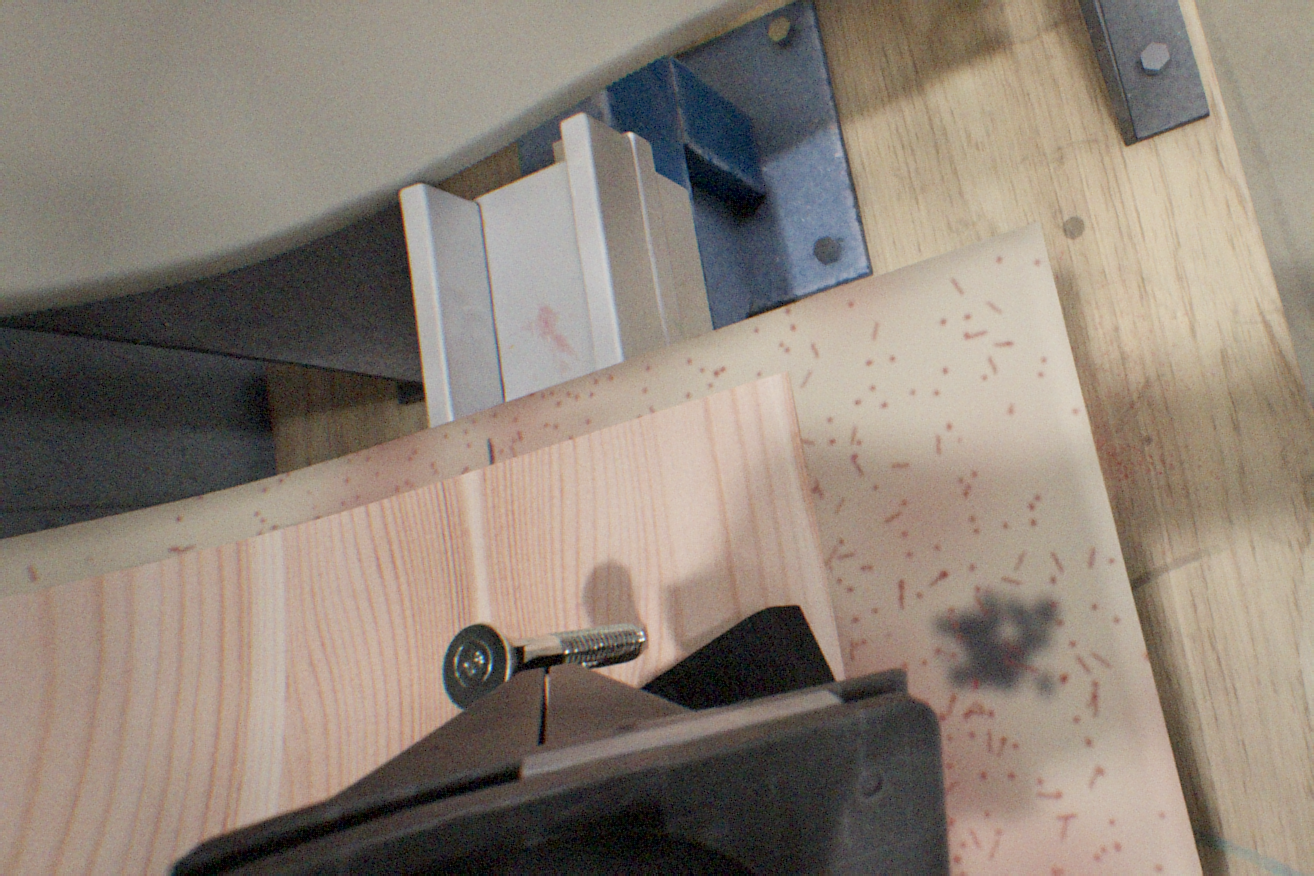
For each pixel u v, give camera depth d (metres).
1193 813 0.357
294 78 0.252
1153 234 0.386
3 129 0.265
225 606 0.285
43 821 0.287
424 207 0.302
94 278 0.326
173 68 0.247
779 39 0.442
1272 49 1.277
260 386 0.553
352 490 0.279
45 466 0.484
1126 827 0.196
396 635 0.266
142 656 0.289
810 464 0.230
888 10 0.439
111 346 0.512
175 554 0.293
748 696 0.199
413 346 0.483
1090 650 0.202
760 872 0.101
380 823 0.086
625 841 0.090
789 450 0.231
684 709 0.141
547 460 0.255
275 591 0.281
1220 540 0.364
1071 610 0.204
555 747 0.105
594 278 0.275
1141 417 0.379
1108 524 0.204
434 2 0.239
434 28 0.246
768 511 0.231
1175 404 0.375
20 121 0.263
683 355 0.245
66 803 0.286
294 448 0.535
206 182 0.285
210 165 0.279
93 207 0.293
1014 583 0.209
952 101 0.423
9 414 0.483
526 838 0.088
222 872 0.091
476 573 0.259
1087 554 0.204
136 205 0.293
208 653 0.284
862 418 0.226
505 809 0.088
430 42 0.250
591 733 0.132
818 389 0.231
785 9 0.449
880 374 0.226
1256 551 0.359
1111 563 0.202
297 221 0.309
